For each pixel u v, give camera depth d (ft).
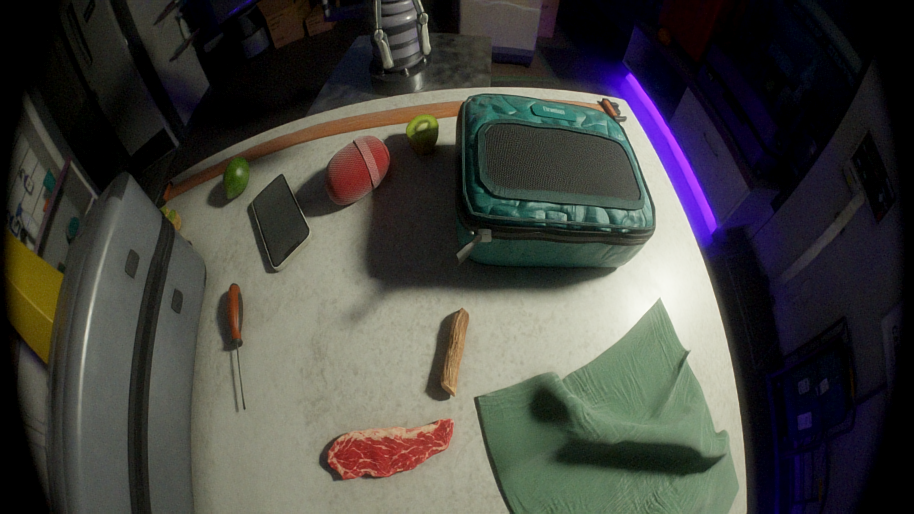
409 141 1.215
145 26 1.976
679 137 3.773
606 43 6.111
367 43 2.814
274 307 0.961
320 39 5.839
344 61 2.644
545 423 0.786
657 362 0.881
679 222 1.181
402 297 0.999
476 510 0.707
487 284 1.025
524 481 0.740
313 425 0.793
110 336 0.307
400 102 1.473
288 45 5.965
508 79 4.706
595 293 1.012
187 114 4.490
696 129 3.284
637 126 1.501
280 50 5.888
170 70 3.406
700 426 0.656
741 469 0.599
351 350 0.912
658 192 1.260
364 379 0.873
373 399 0.847
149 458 0.366
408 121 1.390
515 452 0.762
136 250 0.480
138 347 0.445
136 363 0.420
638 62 4.924
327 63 5.153
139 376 0.424
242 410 0.776
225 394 0.789
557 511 0.691
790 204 2.098
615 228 0.816
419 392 0.864
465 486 0.741
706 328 0.929
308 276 1.023
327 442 0.774
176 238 0.744
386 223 1.128
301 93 4.684
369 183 1.112
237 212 1.163
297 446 0.755
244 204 1.183
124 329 0.385
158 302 0.591
